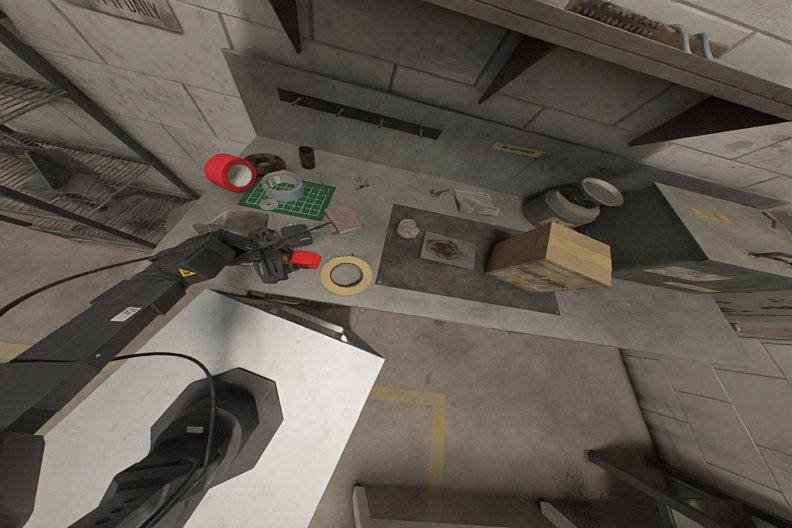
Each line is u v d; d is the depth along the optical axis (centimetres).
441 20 40.3
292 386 42.2
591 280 43.9
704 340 64.4
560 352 145.0
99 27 49.9
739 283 58.0
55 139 90.7
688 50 31.8
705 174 64.1
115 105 71.7
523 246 53.0
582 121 54.5
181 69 56.6
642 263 57.2
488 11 26.9
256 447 36.5
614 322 61.5
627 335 60.1
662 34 32.6
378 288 53.0
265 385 40.8
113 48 54.0
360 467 98.4
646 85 45.3
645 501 112.6
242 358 42.9
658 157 60.9
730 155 57.3
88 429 34.5
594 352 149.8
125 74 60.3
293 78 51.8
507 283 60.7
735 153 56.6
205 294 47.3
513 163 67.1
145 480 22.2
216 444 29.3
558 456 115.2
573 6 31.7
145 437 35.2
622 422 130.1
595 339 57.5
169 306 19.7
